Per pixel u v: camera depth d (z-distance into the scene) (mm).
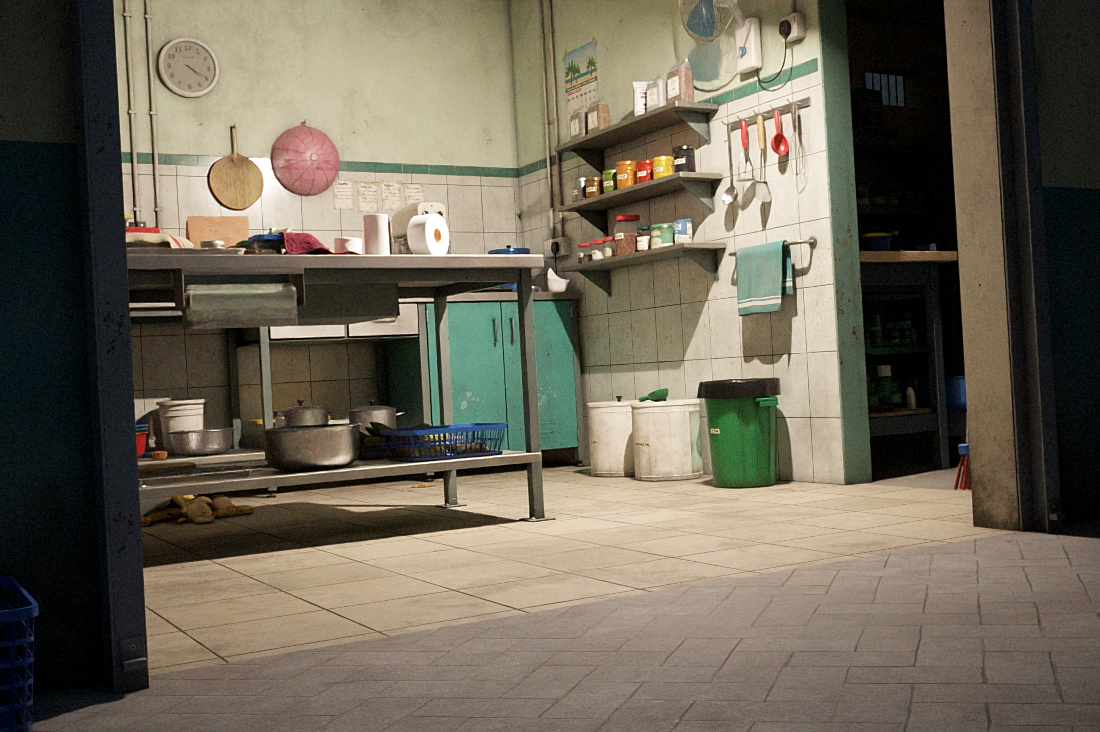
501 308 5860
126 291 1966
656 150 5458
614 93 5735
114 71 1968
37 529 1968
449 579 2864
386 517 4256
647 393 5606
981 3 3160
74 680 1988
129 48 5584
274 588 2872
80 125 1976
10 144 1967
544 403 5959
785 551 3009
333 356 6043
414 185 6290
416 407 5811
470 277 3838
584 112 5727
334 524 4129
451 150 6403
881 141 7335
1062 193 3256
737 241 4987
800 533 3308
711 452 4680
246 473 3694
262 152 5898
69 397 1999
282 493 5460
